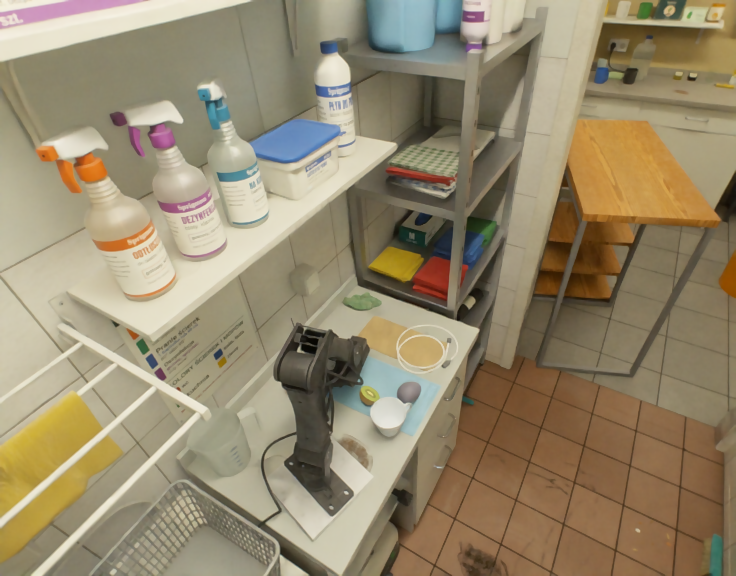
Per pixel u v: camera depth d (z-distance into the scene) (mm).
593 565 1677
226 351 1146
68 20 469
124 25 496
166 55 771
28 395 745
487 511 1842
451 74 1006
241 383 1249
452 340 1403
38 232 684
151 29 736
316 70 971
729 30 2947
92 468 684
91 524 495
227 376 1182
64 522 884
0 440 728
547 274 2883
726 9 2895
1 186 625
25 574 780
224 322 1105
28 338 717
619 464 1970
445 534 1782
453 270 1366
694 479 1905
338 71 963
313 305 1455
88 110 691
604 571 1661
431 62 1016
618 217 1724
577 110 1508
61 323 739
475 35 1020
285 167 875
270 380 1314
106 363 855
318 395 872
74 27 455
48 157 527
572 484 1912
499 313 2189
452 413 1636
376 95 1389
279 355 827
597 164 2049
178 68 798
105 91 704
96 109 701
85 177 589
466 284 1575
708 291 2789
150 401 980
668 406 2180
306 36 1050
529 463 1992
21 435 577
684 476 1917
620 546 1722
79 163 582
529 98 1464
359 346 1083
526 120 1513
